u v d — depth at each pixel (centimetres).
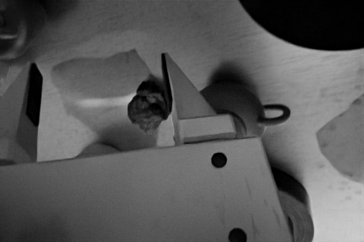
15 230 10.3
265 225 10.8
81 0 33.4
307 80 30.7
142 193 11.1
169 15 31.5
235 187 11.4
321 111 31.8
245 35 30.3
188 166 11.7
